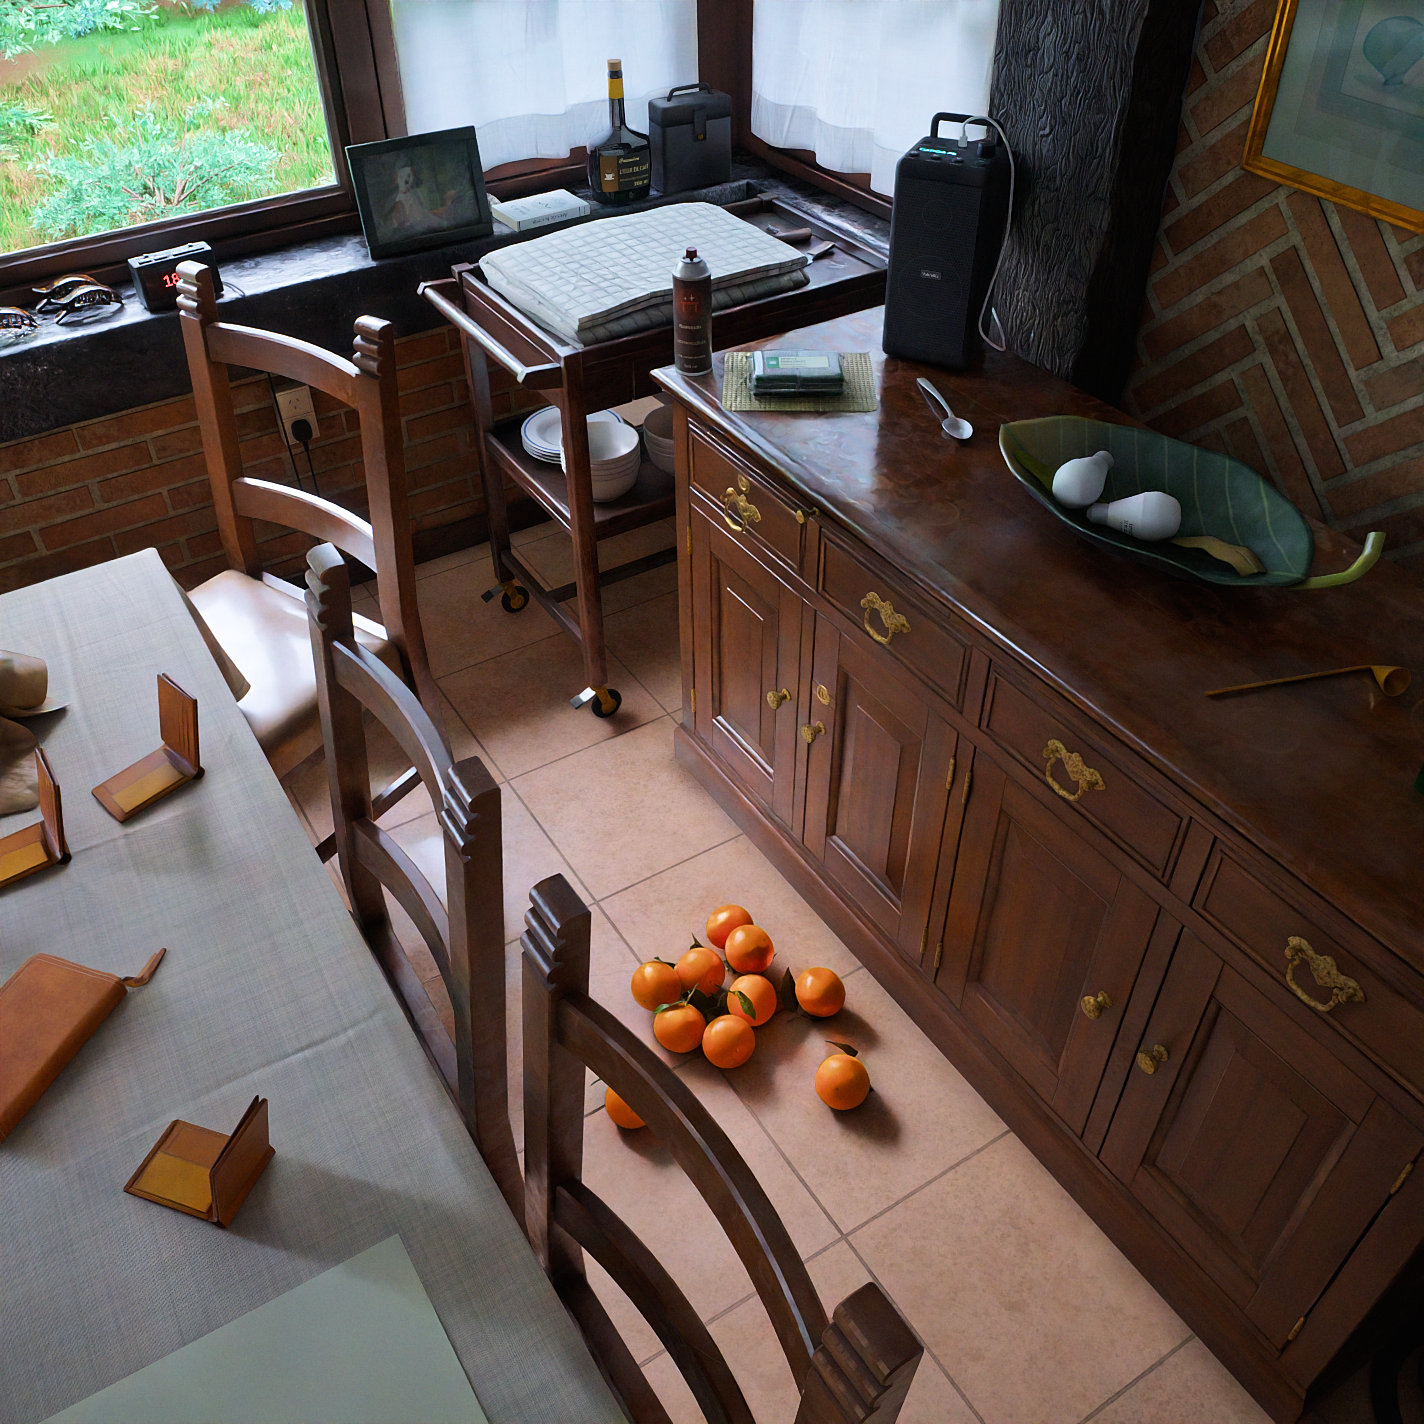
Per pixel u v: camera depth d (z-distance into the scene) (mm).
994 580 1511
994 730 1555
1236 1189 1471
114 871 1227
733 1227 877
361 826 1478
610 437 2362
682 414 1952
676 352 1909
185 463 2534
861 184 2572
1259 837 1205
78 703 1417
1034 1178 1795
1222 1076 1422
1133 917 1453
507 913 2171
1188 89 1765
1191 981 1404
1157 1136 1570
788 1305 807
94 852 1246
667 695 2599
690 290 1830
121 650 1488
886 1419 744
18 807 1289
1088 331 1943
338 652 1325
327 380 1845
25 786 1305
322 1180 983
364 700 1324
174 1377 869
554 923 939
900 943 1969
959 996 1869
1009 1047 1798
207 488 2591
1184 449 1568
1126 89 1718
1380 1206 1273
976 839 1678
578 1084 1065
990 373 1916
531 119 2555
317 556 1298
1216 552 1469
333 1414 851
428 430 2791
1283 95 1636
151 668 1462
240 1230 952
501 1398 860
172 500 2564
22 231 4886
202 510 2611
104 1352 883
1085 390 2031
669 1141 935
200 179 5137
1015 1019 1775
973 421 1804
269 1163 994
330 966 1137
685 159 2628
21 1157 997
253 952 1151
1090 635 1430
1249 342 1834
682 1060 1949
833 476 1693
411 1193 974
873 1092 1903
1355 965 1189
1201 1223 1555
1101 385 2046
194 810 1288
